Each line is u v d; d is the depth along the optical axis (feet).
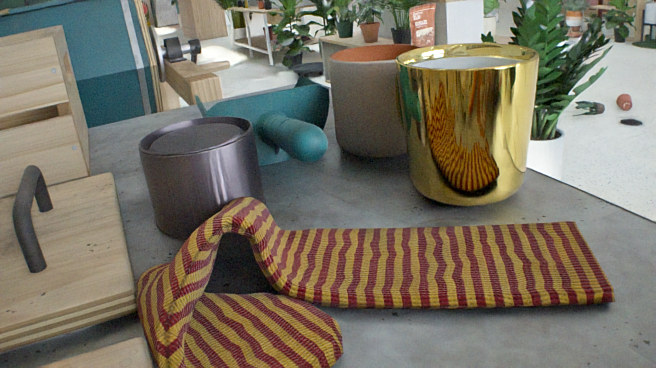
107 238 0.985
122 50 2.925
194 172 1.014
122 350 0.673
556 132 7.704
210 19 29.716
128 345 0.682
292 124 1.133
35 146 1.333
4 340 0.748
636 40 17.897
